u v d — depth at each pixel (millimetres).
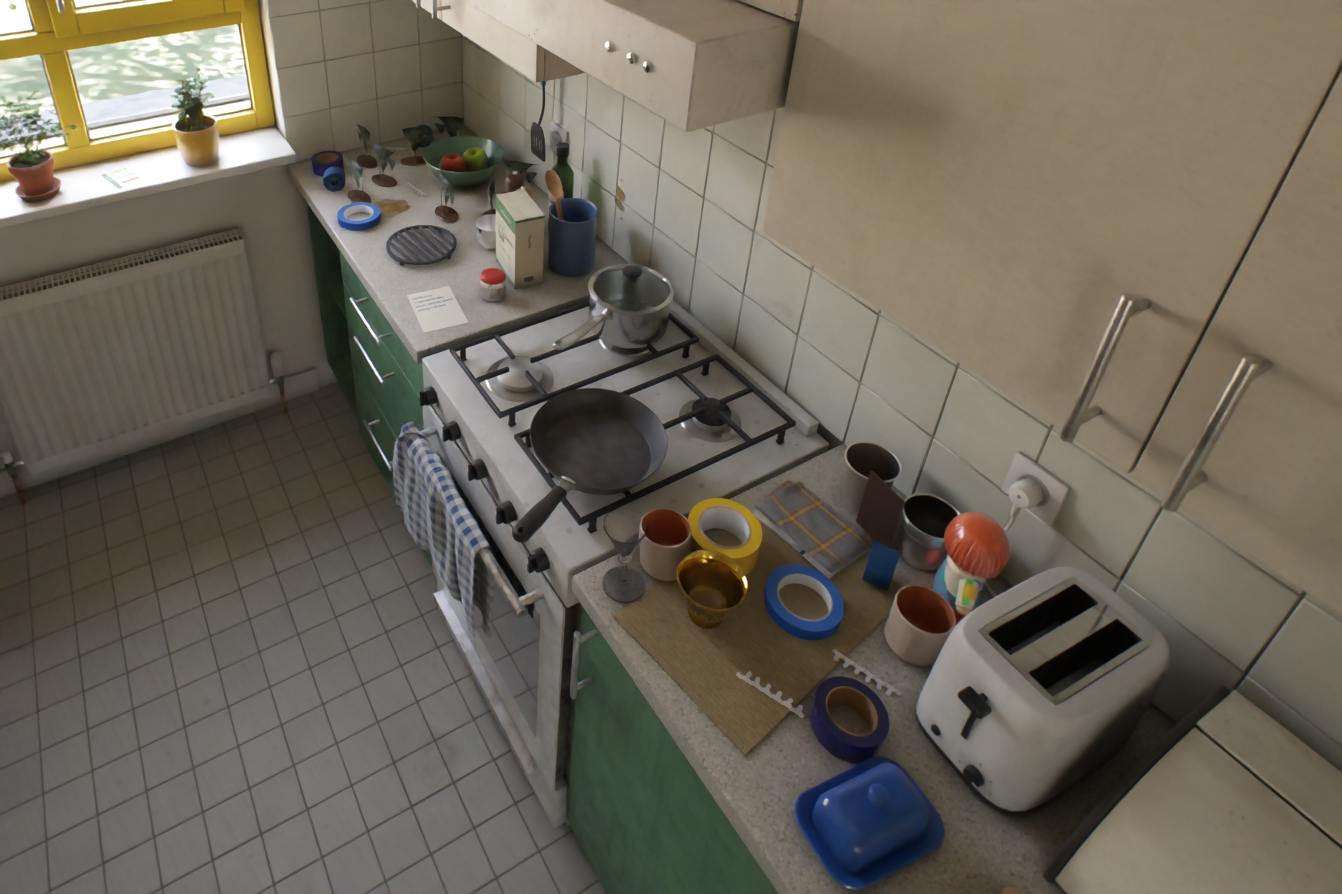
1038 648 1058
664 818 1328
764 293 1703
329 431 2879
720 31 1038
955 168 907
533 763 1787
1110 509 1172
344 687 2126
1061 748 998
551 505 1375
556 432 1585
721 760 1128
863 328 1493
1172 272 744
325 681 2140
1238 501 740
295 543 2493
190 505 2614
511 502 1553
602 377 1730
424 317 1949
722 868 1194
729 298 1806
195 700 2101
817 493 1509
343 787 1930
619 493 1520
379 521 2559
